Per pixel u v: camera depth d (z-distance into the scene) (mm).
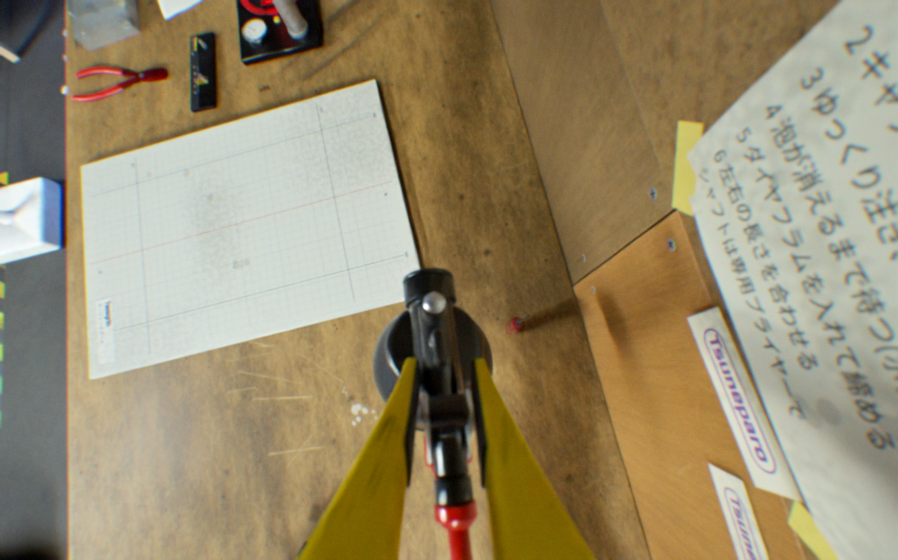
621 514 369
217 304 448
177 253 466
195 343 442
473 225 440
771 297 119
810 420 115
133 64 542
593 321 373
